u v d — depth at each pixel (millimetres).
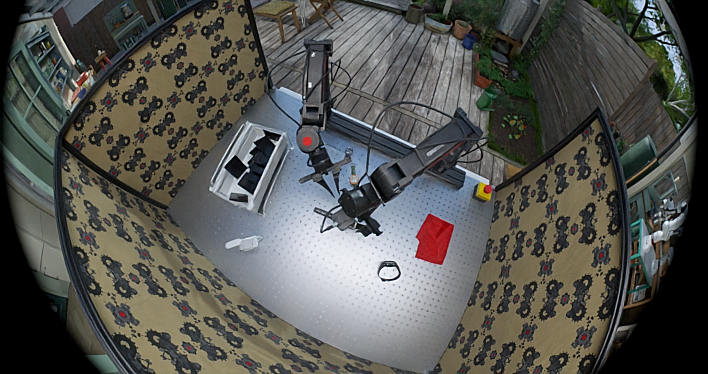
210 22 591
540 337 151
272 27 3109
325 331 478
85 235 125
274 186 792
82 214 150
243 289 539
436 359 385
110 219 248
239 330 296
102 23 2312
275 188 788
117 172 404
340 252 658
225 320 302
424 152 422
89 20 1819
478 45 2712
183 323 189
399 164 420
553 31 1894
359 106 2102
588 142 322
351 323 501
